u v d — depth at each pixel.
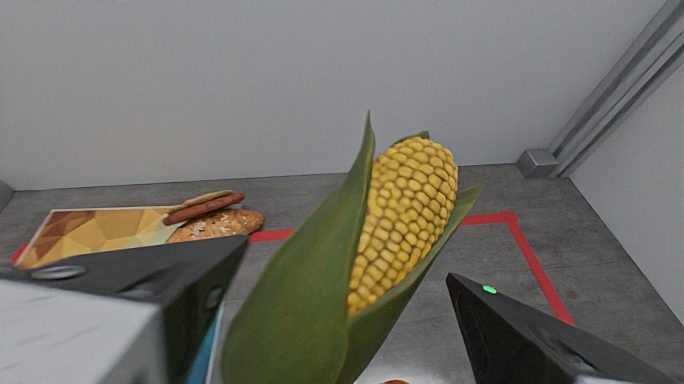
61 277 0.060
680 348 0.335
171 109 0.352
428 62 0.341
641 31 0.340
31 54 0.287
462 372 0.311
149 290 0.062
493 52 0.340
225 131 0.387
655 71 0.339
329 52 0.319
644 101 0.376
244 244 0.113
